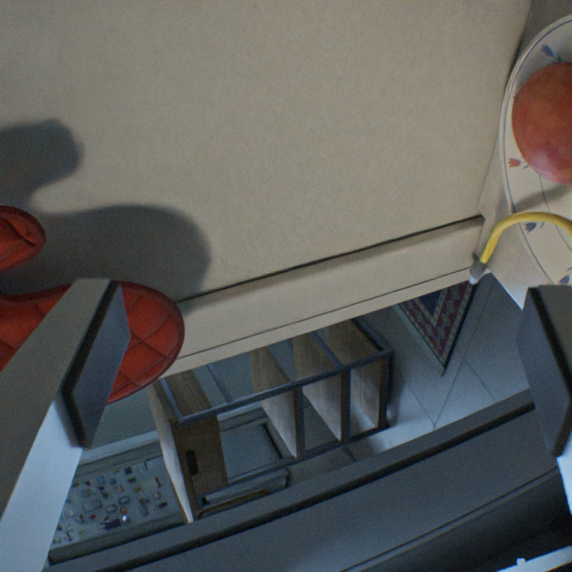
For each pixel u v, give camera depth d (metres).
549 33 0.384
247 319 0.512
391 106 0.438
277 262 0.502
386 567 1.272
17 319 0.357
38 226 0.328
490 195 0.526
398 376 2.848
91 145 0.366
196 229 0.445
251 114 0.398
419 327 2.547
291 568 1.197
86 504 4.696
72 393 0.104
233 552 1.216
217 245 0.464
